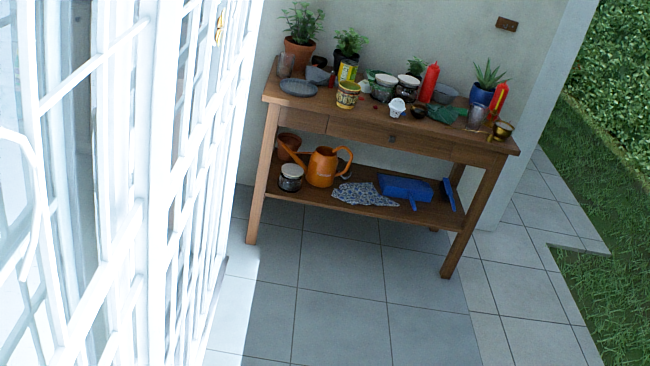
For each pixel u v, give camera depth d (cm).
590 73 548.0
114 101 66.4
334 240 246.4
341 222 260.0
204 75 96.6
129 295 82.6
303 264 227.0
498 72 231.8
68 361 53.8
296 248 235.2
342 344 193.1
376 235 257.2
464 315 221.2
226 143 158.5
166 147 71.4
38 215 41.7
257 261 221.9
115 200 75.6
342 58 212.3
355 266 233.6
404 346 198.8
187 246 116.8
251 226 224.1
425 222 222.6
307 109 189.4
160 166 73.2
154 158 72.4
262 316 196.2
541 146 411.5
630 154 433.1
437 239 265.9
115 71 64.0
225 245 213.4
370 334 200.5
